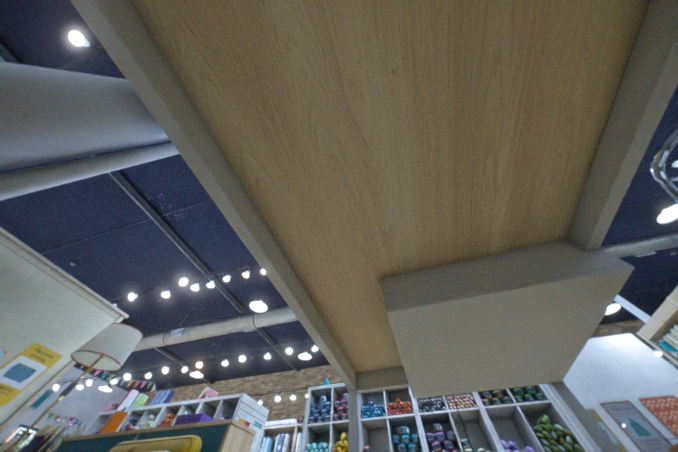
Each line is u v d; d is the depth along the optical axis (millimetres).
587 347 4427
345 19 272
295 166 378
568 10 267
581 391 3919
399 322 466
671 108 3191
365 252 489
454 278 468
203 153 319
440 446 1982
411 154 366
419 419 2172
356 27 276
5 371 2142
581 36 281
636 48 283
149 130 339
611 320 6222
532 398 2065
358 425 694
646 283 5336
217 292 5547
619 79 306
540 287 402
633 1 262
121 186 3790
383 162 374
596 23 274
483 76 305
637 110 298
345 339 698
